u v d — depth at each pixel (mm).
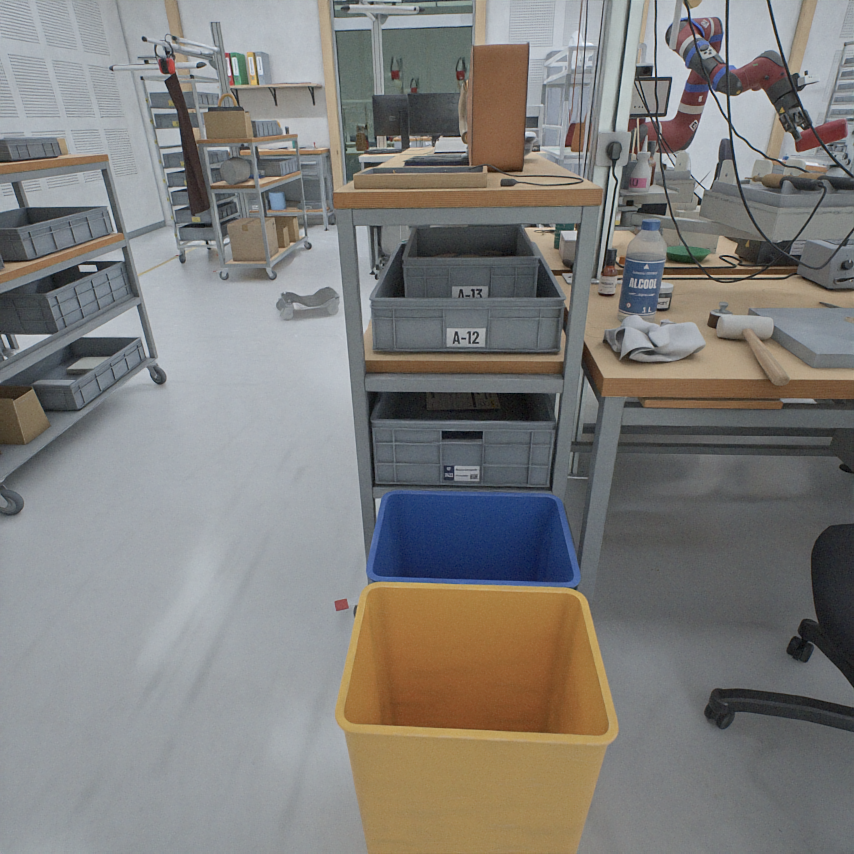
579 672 925
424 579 990
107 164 2534
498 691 1075
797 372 1094
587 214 1003
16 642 1519
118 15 6528
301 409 2710
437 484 1299
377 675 1054
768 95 2087
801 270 1693
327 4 6292
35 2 5268
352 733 748
